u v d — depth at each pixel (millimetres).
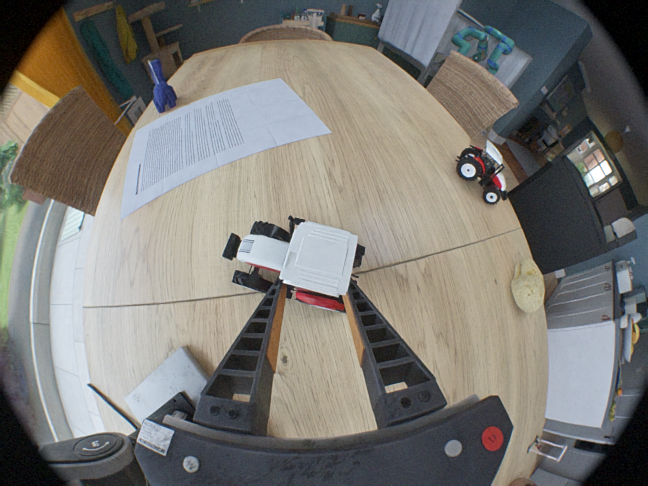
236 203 237
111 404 95
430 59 769
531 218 813
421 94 466
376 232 248
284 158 274
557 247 625
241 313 191
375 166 292
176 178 239
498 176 267
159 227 210
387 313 212
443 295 228
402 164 305
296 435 146
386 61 577
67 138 168
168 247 203
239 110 312
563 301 778
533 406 154
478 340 209
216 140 275
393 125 350
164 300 179
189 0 514
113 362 128
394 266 235
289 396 165
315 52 511
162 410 115
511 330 219
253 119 303
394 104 394
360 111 353
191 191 235
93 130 269
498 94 385
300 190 256
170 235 209
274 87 359
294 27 733
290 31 760
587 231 393
